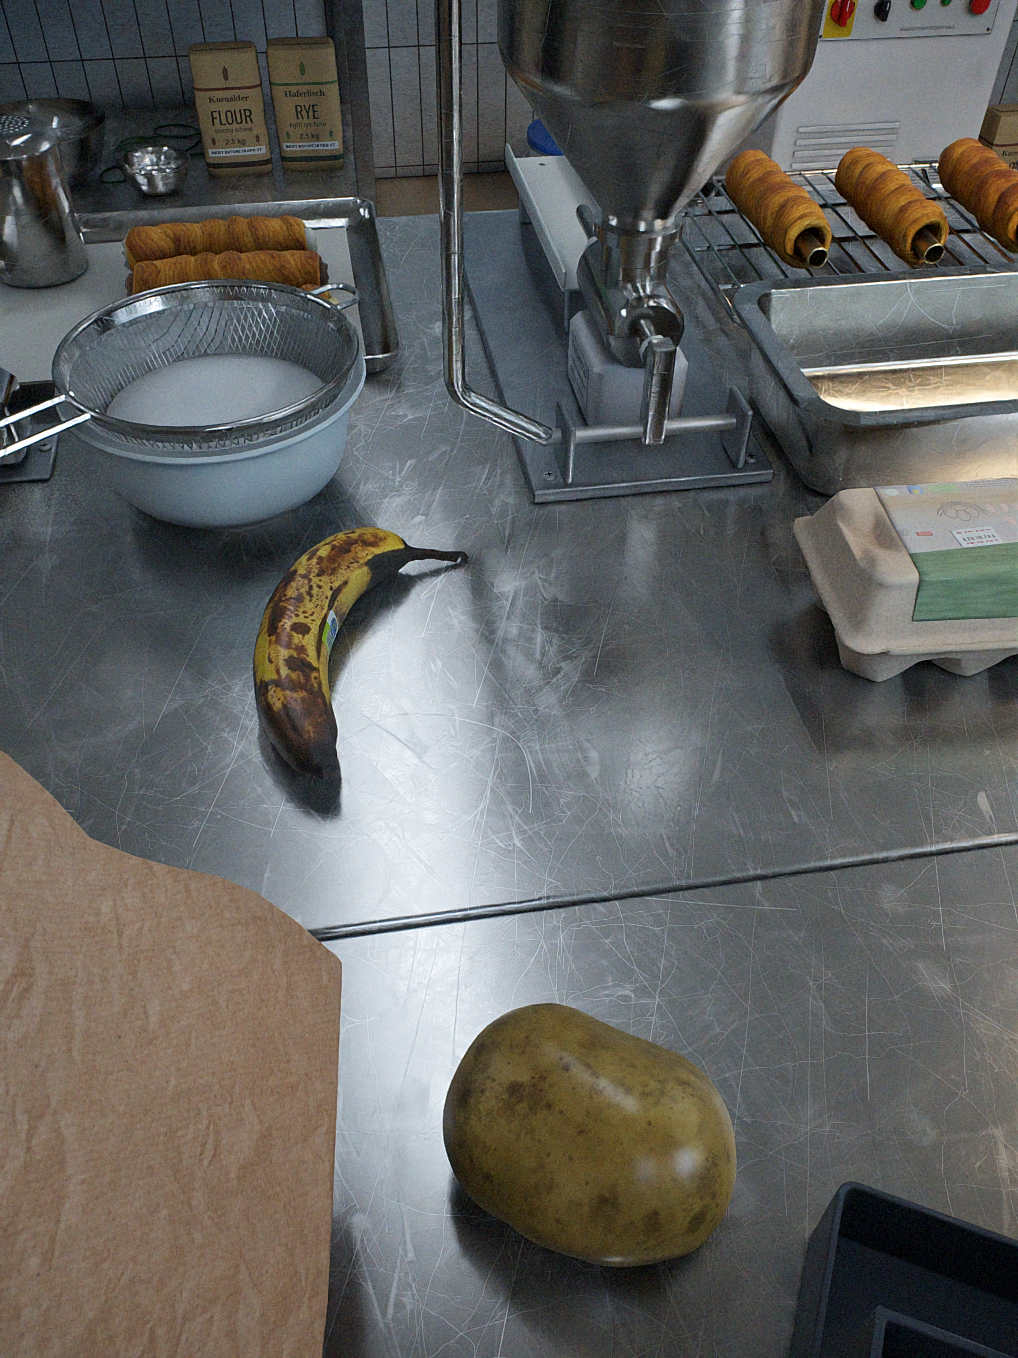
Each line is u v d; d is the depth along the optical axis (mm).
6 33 2756
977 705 556
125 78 2868
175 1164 257
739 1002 441
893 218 835
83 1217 233
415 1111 409
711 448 695
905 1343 254
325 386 584
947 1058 425
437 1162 396
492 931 463
